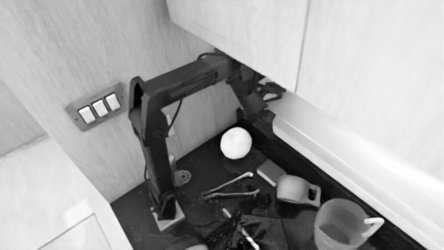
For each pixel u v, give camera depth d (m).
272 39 0.386
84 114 0.622
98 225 1.778
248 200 0.830
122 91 0.661
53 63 0.532
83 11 0.514
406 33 0.239
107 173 0.791
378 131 0.319
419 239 0.619
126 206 0.855
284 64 0.393
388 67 0.269
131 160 0.824
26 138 2.347
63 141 0.642
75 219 1.824
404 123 0.286
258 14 0.382
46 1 0.468
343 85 0.326
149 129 0.520
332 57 0.318
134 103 0.562
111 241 1.694
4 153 2.296
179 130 0.887
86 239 1.718
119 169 0.813
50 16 0.485
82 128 0.647
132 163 0.834
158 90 0.503
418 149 0.288
